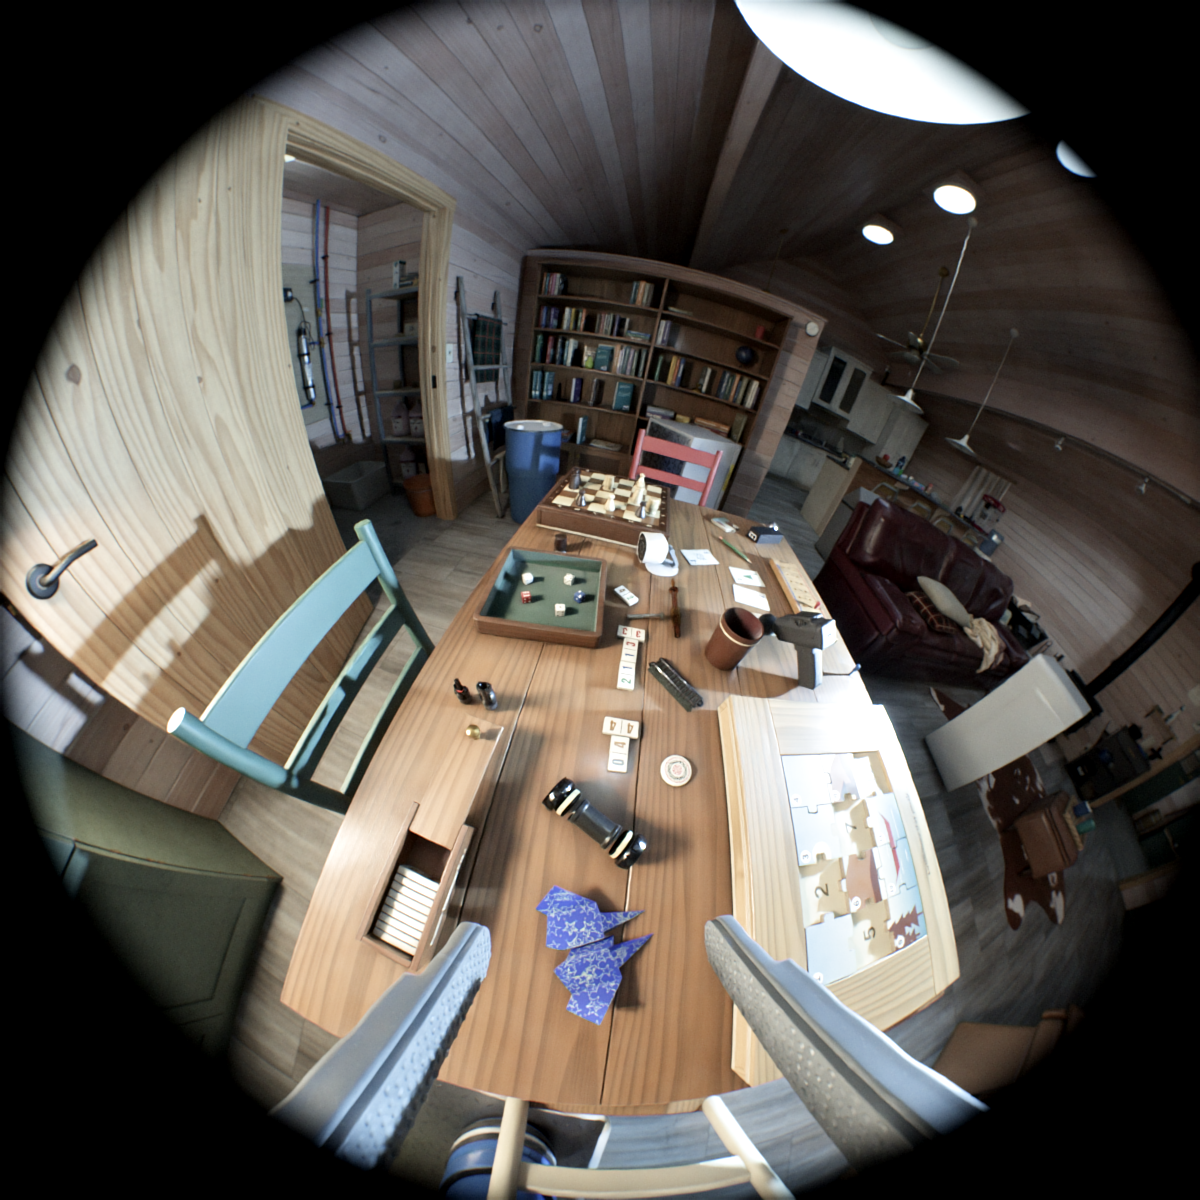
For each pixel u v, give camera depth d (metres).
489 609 0.475
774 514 3.356
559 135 0.489
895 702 1.418
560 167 0.726
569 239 1.581
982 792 0.911
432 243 0.761
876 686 1.499
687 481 1.241
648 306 1.578
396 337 1.349
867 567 1.601
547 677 0.417
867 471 2.559
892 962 0.118
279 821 0.480
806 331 1.639
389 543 1.637
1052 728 0.488
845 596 1.672
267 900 0.281
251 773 0.155
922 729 1.273
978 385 1.835
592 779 0.321
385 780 0.254
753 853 0.237
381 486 1.982
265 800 0.498
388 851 0.200
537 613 0.494
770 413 2.190
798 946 0.157
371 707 0.907
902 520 1.405
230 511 0.408
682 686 0.441
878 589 1.378
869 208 1.072
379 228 0.864
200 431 0.260
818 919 0.180
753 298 1.574
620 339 1.722
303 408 1.209
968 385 1.985
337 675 0.932
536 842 0.254
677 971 0.166
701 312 1.714
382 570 0.399
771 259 2.758
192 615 0.311
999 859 0.576
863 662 1.431
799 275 2.867
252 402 0.387
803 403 4.103
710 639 0.492
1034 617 1.691
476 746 0.287
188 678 0.285
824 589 1.915
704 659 0.498
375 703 0.924
